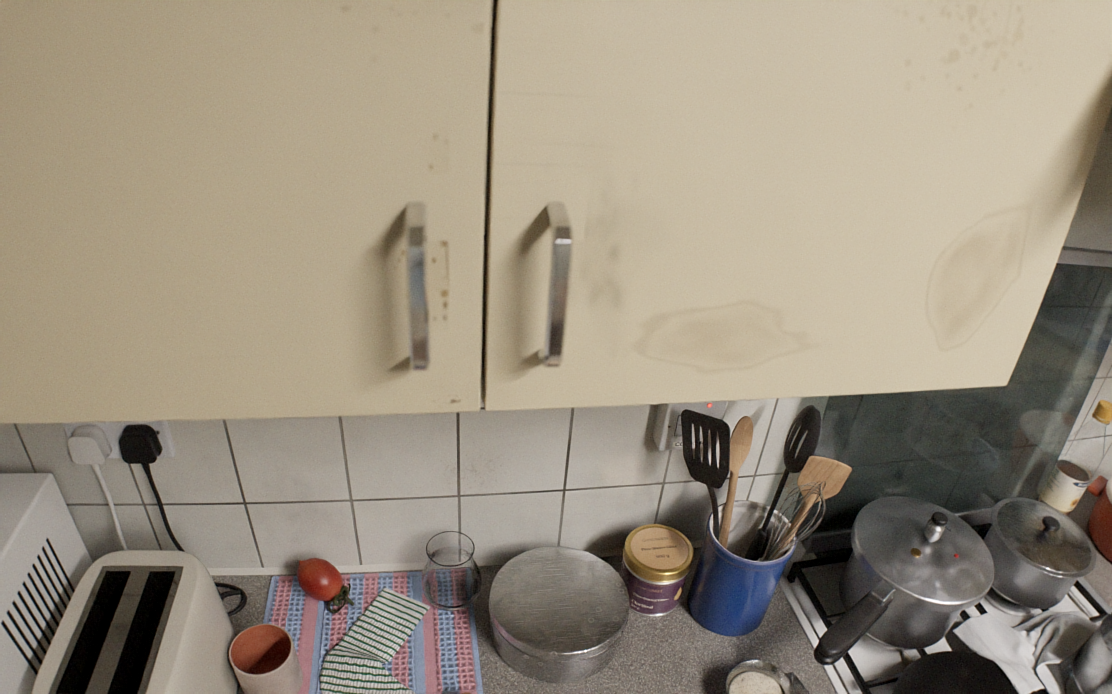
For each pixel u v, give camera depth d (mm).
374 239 392
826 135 402
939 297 486
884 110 398
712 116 385
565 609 850
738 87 378
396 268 404
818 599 957
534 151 380
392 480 897
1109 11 378
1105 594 970
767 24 360
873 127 403
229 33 316
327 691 781
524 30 343
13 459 777
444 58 344
